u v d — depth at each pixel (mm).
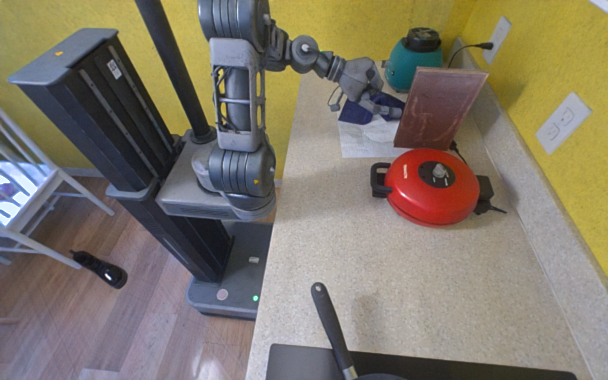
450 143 766
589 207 497
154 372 1229
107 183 1931
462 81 618
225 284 1218
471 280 558
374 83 637
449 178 610
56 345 1303
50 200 1846
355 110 909
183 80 696
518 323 507
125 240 1647
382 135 838
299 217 659
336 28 1043
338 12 999
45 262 1567
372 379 431
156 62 1220
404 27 1020
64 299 1436
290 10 1007
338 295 544
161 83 1306
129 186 668
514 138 680
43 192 1354
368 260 588
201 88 1309
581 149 520
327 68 628
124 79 594
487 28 860
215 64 435
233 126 488
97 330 1341
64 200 1844
